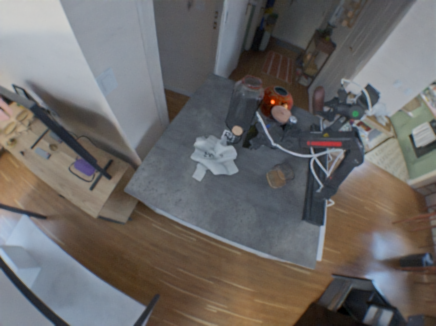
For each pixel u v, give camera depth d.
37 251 0.799
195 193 0.739
